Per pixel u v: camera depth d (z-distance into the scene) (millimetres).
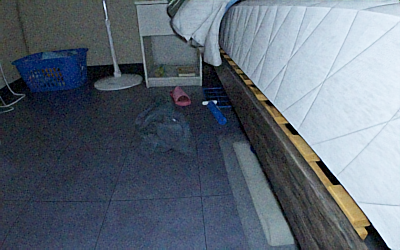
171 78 1599
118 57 1877
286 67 403
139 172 800
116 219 619
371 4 204
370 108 210
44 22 1659
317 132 313
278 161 404
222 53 1096
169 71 1740
